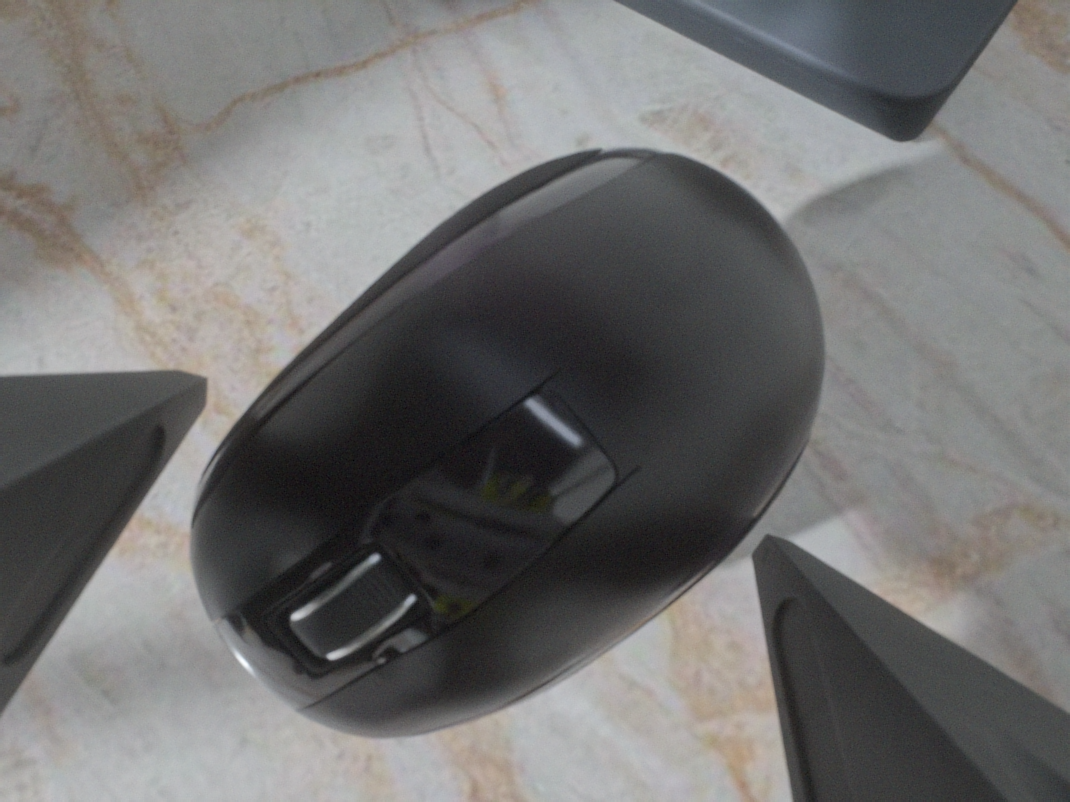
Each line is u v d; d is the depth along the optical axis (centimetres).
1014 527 13.7
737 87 17.7
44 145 18.5
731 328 7.4
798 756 8.4
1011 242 15.8
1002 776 6.1
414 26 19.1
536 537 7.0
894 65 15.0
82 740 13.5
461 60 18.6
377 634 7.7
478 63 18.5
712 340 7.3
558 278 7.1
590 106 17.8
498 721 13.1
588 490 6.9
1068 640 13.0
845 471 14.3
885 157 16.8
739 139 17.2
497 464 6.8
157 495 15.0
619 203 7.6
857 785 7.3
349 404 7.2
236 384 15.8
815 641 8.7
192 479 15.1
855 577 13.6
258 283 16.7
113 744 13.4
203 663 13.8
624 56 18.3
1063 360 14.8
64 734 13.5
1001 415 14.5
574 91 18.0
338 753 13.1
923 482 14.1
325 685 8.3
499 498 6.9
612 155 8.3
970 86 17.3
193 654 13.9
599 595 7.3
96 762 13.3
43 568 6.6
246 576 8.0
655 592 7.7
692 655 13.3
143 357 16.2
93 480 7.0
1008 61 17.5
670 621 13.5
